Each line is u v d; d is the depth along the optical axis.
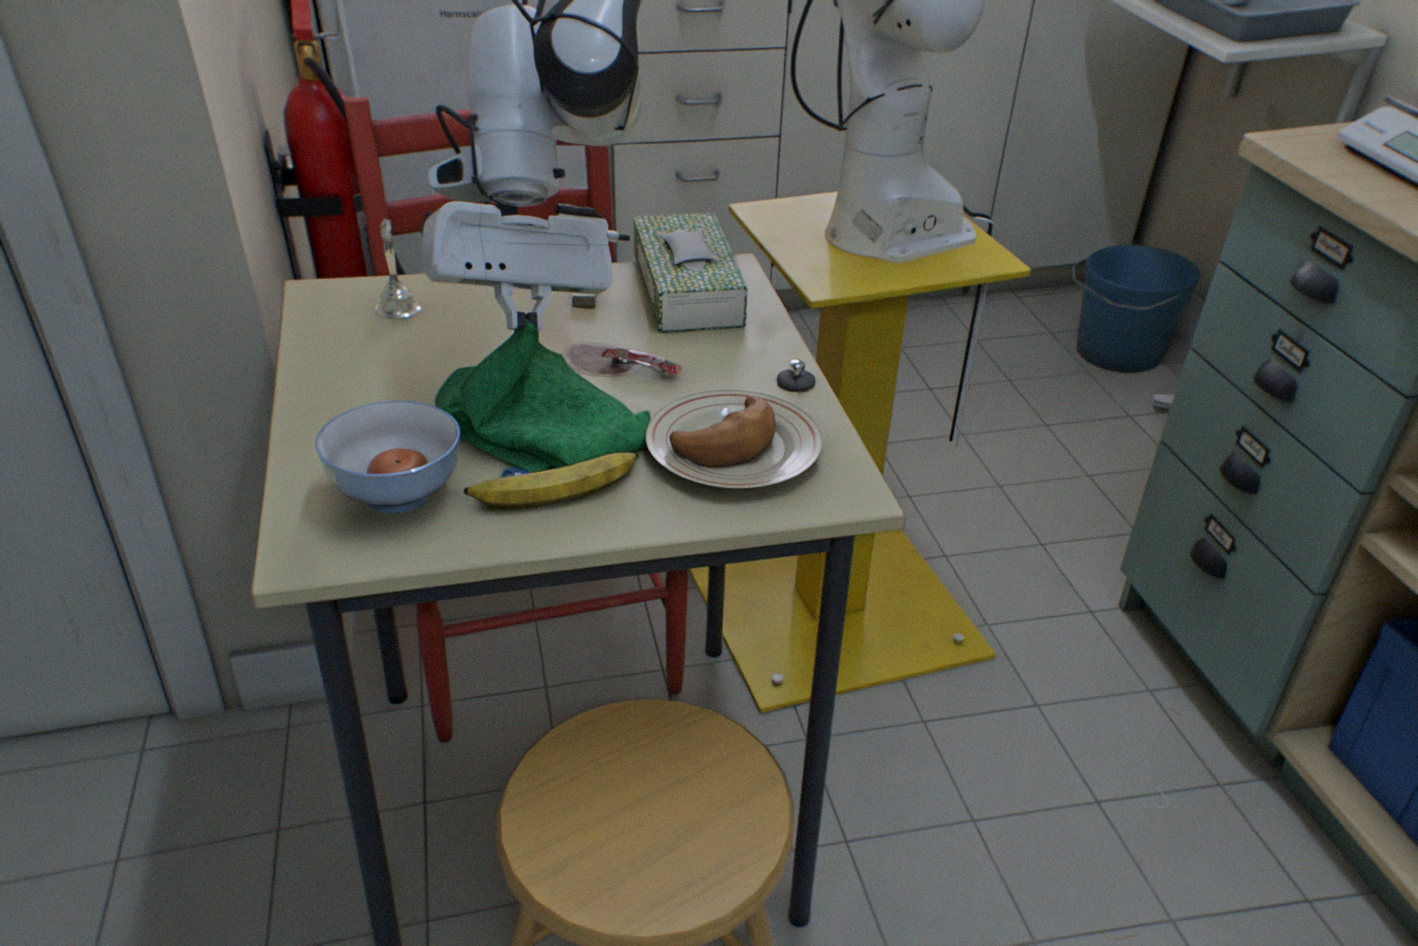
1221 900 1.769
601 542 1.188
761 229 1.819
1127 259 3.024
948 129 2.933
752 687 2.045
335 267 2.004
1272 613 1.819
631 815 1.281
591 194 1.903
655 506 1.239
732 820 1.280
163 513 1.747
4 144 1.432
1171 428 2.006
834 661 1.401
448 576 1.153
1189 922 1.738
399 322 1.534
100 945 1.666
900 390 2.877
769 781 1.324
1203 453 1.931
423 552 1.168
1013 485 2.573
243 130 1.709
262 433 1.719
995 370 2.965
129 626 1.864
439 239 1.213
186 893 1.726
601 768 1.331
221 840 1.797
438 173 1.267
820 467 1.306
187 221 1.530
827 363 1.926
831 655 1.393
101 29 1.396
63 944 1.668
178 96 1.448
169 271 1.561
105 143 1.462
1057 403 2.847
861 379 1.898
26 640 1.839
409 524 1.202
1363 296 1.588
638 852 1.245
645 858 1.239
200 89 1.448
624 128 1.265
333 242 1.978
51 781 1.879
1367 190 1.582
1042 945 1.694
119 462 1.686
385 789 1.869
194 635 1.883
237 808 1.839
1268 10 2.511
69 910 1.708
